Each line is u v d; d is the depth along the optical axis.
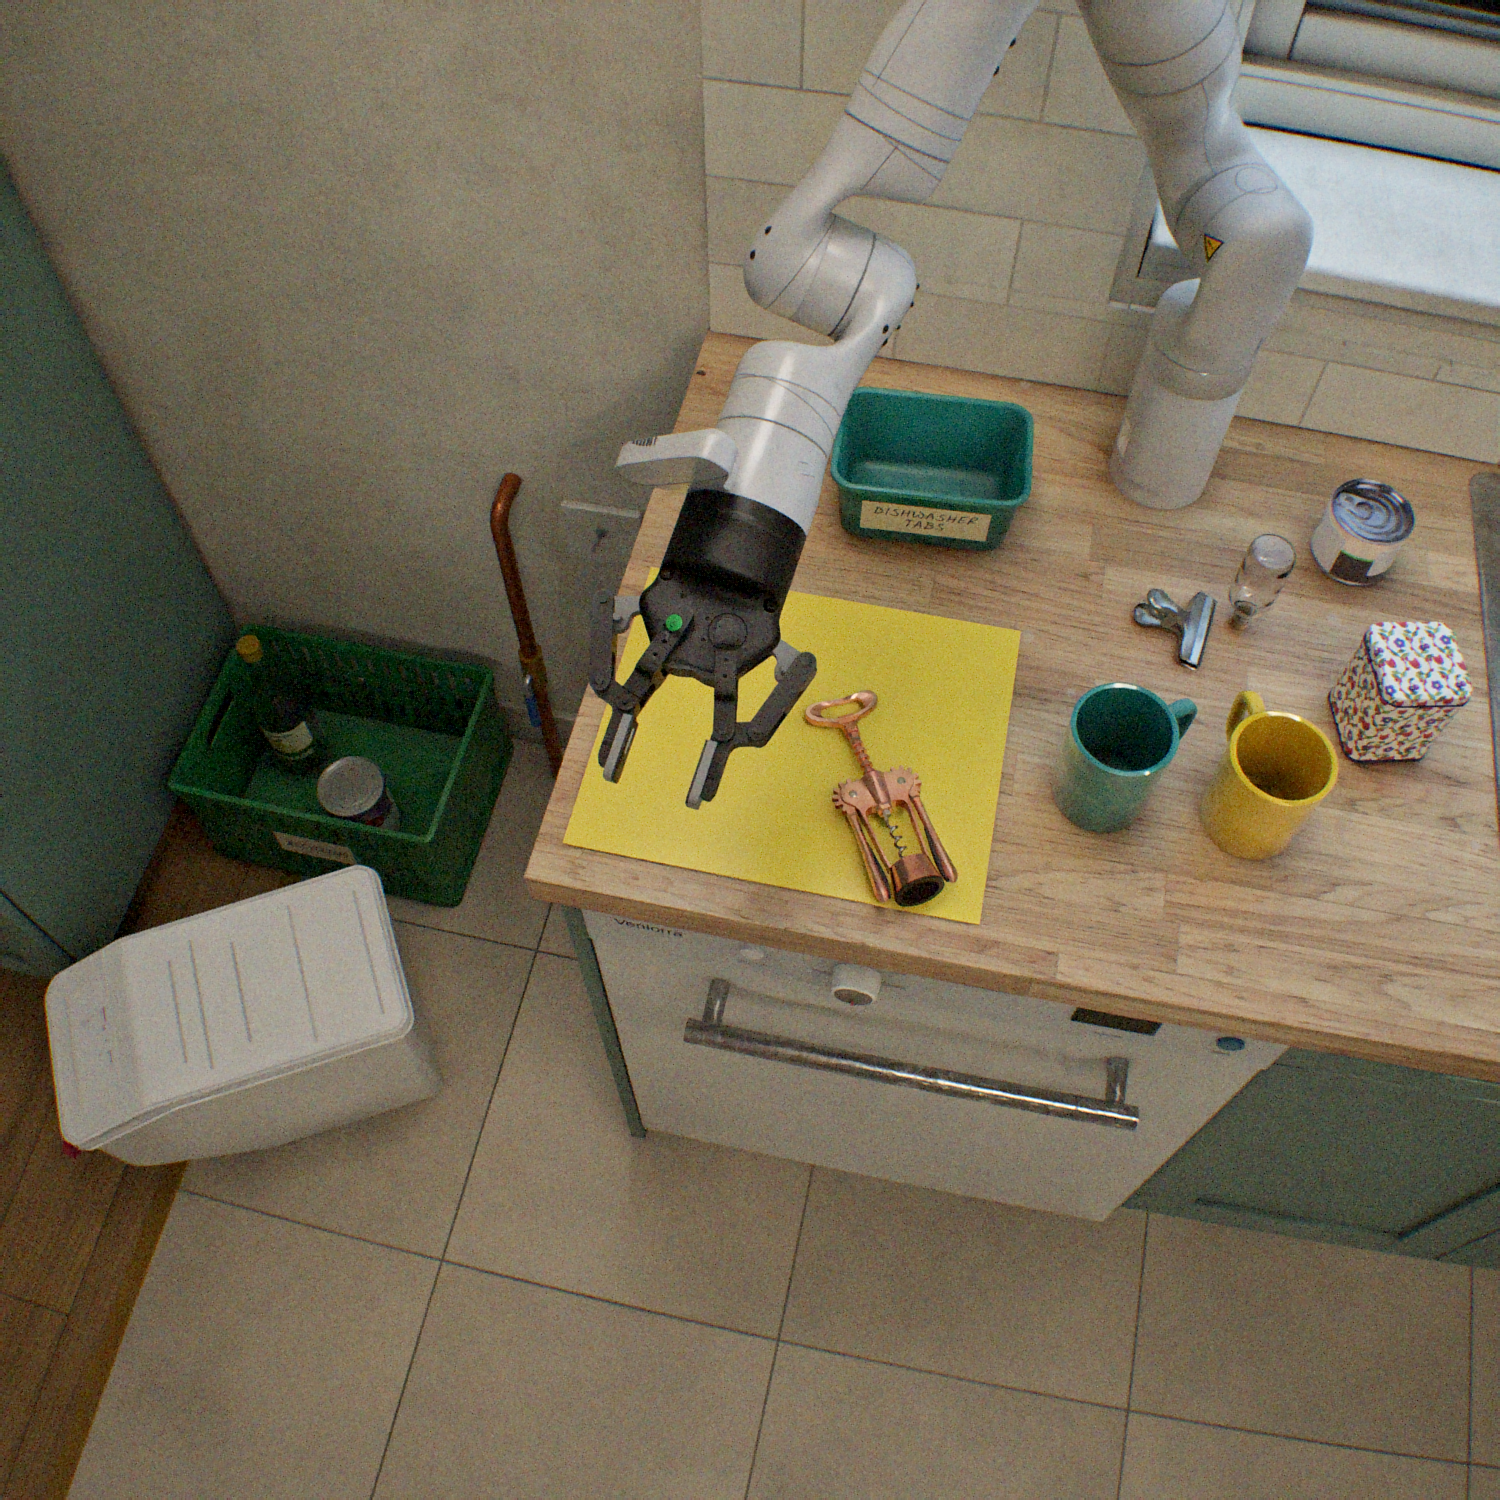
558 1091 1.889
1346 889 1.057
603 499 1.657
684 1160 1.840
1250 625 1.190
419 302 1.439
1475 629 1.189
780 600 0.794
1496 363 1.204
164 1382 1.675
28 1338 1.696
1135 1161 1.445
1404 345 1.214
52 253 1.481
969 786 1.103
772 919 1.046
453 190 1.302
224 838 2.022
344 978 1.653
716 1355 1.706
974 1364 1.699
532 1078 1.899
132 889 1.894
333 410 1.619
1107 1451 1.641
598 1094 1.887
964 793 1.100
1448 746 1.125
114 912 1.855
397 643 2.045
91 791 1.751
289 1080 1.647
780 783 1.105
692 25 1.103
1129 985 1.017
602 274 1.356
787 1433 1.656
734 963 1.184
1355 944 1.033
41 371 1.491
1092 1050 1.194
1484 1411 1.650
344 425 1.639
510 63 1.168
